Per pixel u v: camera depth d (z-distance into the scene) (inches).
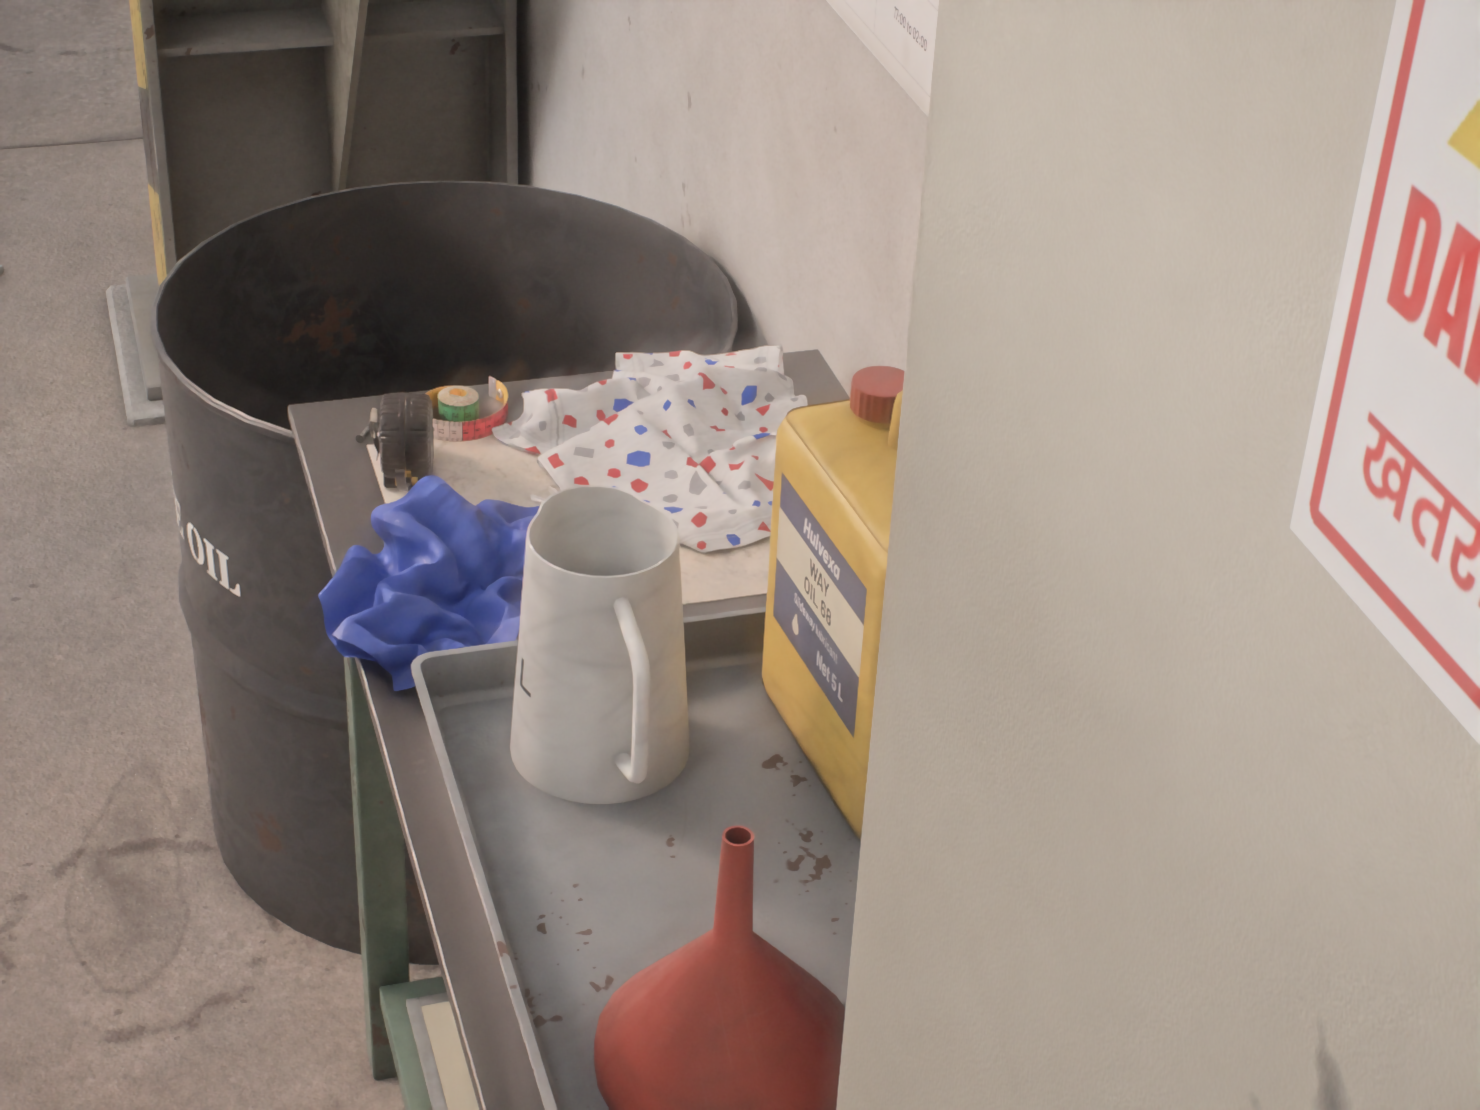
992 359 18.78
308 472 74.55
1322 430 13.95
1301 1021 15.15
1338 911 14.51
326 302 102.49
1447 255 12.48
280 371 102.44
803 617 61.42
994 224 18.40
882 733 22.61
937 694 20.99
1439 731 13.16
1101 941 18.12
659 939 57.54
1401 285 12.94
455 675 64.69
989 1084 20.95
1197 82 14.93
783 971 52.56
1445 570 12.87
